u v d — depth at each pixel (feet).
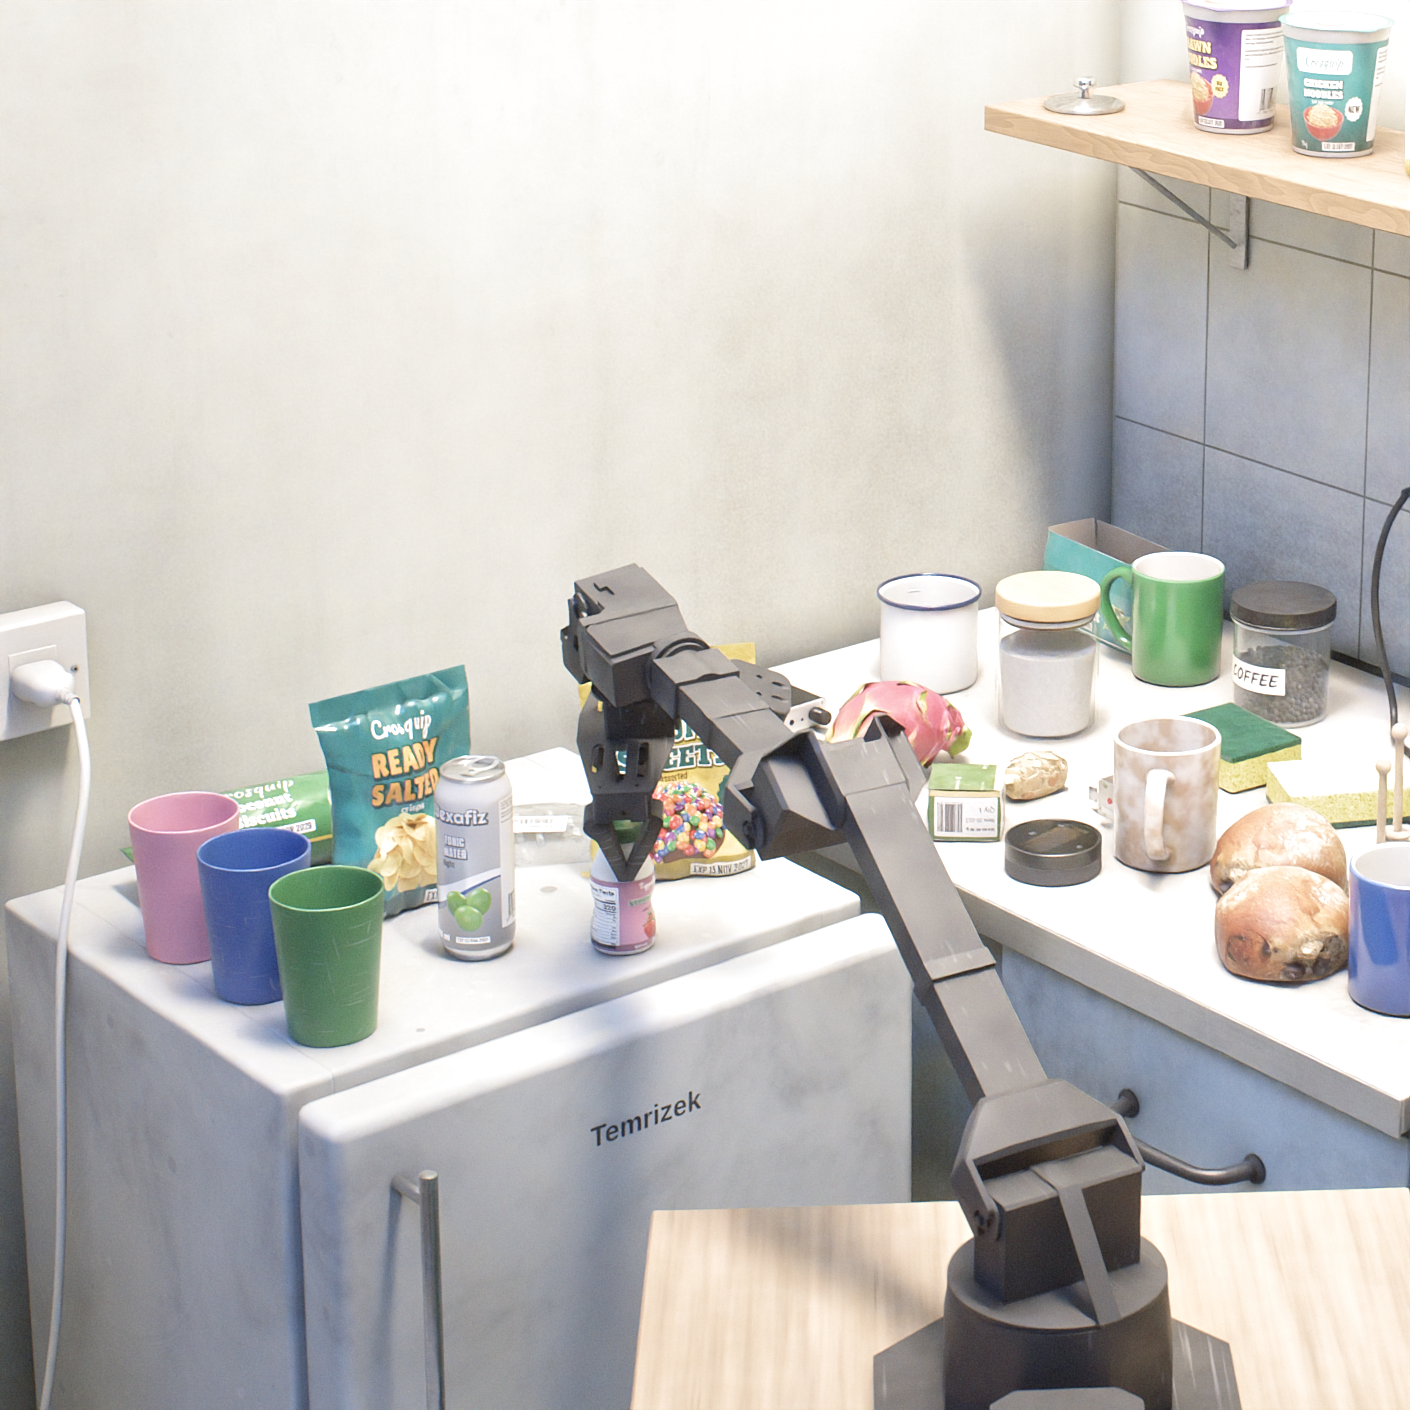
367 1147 7.433
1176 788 8.624
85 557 8.512
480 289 9.141
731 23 9.529
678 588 9.780
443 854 8.071
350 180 8.813
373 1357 7.550
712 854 8.600
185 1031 7.784
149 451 8.575
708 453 9.760
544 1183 7.780
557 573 9.486
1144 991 8.147
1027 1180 6.469
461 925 8.093
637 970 8.122
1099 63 10.488
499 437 9.271
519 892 8.507
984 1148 6.458
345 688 9.094
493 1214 7.699
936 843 8.831
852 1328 6.841
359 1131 7.416
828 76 9.793
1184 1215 7.300
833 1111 8.339
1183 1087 8.163
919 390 10.249
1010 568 10.639
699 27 9.458
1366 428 9.997
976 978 6.712
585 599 7.782
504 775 8.091
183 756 8.805
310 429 8.873
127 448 8.533
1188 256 10.416
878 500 10.223
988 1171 6.489
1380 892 7.888
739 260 9.704
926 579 10.001
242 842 7.991
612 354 9.470
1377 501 10.010
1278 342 10.199
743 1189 8.190
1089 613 9.459
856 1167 8.427
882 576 10.291
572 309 9.352
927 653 9.778
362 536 9.040
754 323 9.783
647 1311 6.879
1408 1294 7.023
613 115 9.322
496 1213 7.704
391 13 8.801
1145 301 10.583
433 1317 7.463
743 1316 6.871
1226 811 9.083
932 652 9.779
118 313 8.447
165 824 8.175
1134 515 10.771
